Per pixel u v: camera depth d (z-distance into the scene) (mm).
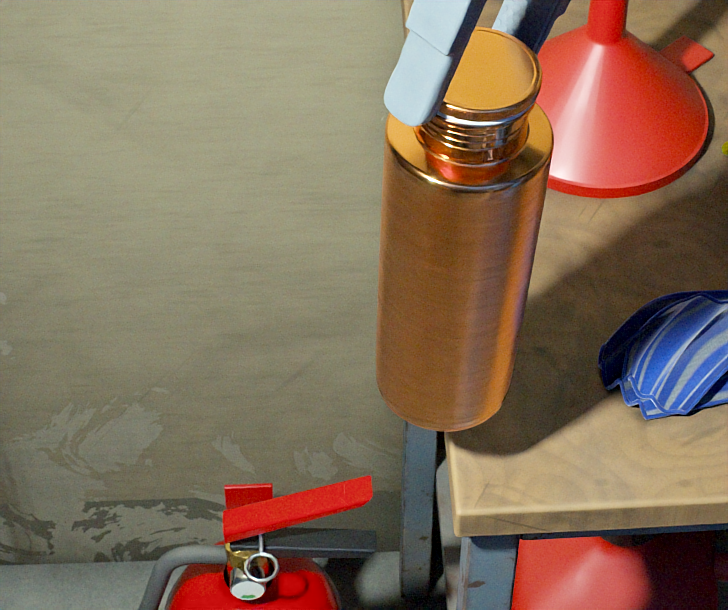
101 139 1453
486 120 805
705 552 1411
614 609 1369
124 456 1767
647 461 1018
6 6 1346
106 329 1626
